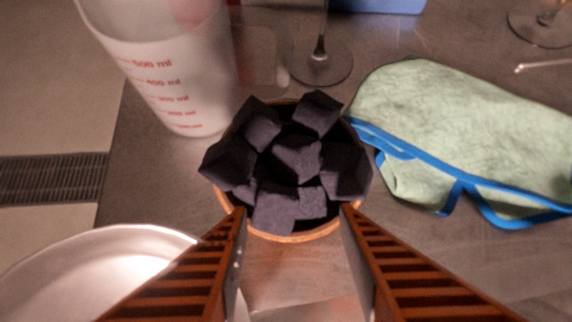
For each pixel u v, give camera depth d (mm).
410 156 263
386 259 118
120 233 190
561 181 258
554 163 269
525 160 261
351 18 356
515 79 318
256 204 175
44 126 1308
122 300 99
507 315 90
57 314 185
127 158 274
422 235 246
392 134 268
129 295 101
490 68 325
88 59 1475
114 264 203
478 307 93
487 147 265
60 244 170
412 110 277
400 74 291
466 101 271
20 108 1347
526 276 192
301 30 346
